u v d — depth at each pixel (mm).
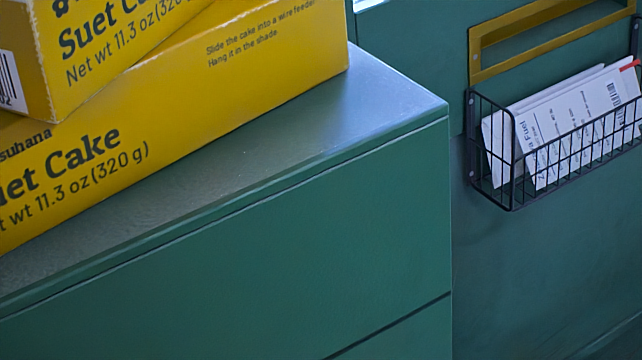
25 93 237
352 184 286
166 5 263
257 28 280
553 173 1533
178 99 271
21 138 244
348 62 309
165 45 265
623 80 1604
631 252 1922
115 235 257
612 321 1997
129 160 268
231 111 286
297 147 281
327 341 309
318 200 281
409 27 1349
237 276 277
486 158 1563
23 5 221
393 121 287
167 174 276
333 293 301
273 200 272
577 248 1810
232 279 277
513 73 1500
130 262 255
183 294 269
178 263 264
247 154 280
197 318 276
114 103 258
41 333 249
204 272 270
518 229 1687
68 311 251
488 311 1742
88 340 258
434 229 313
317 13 293
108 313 258
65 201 260
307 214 281
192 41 267
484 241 1650
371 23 1310
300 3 287
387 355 328
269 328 293
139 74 260
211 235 266
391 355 329
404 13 1333
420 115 289
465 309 1703
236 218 268
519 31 1541
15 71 234
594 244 1836
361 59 315
